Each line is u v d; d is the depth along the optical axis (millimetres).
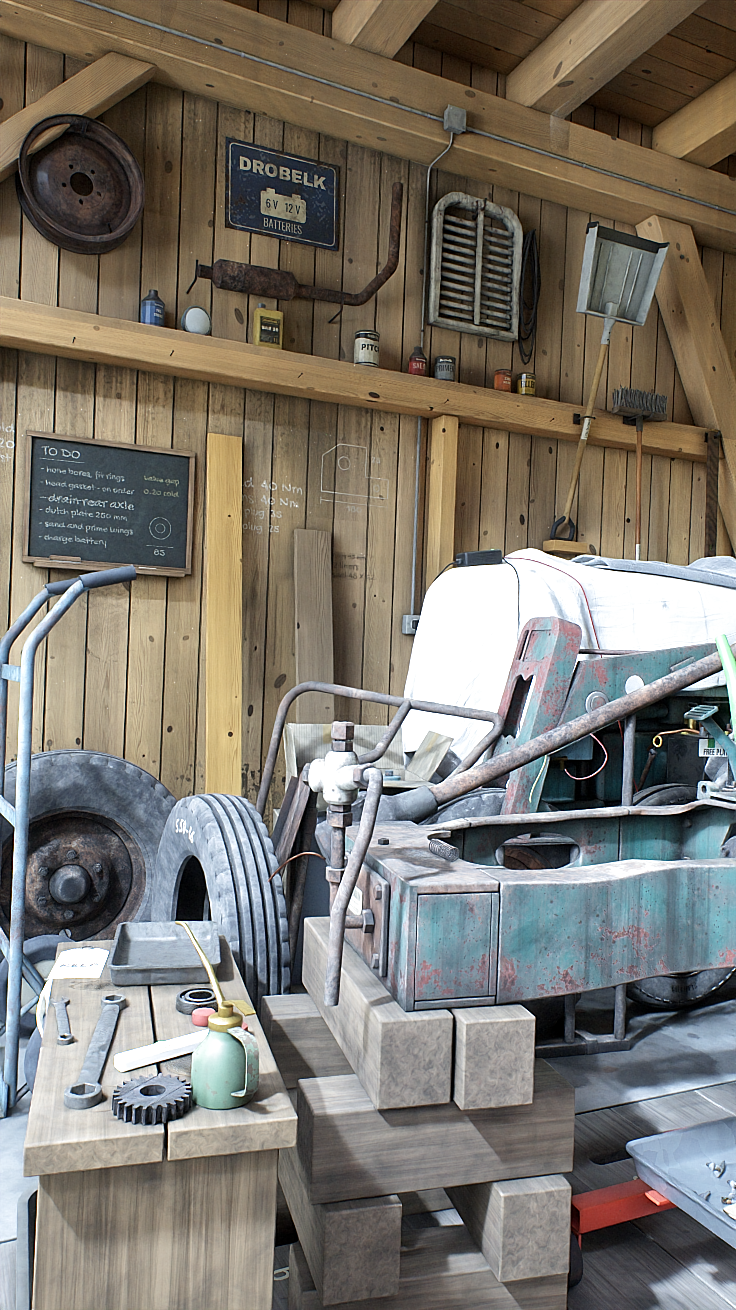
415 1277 1350
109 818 2586
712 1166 1539
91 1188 1068
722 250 4999
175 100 3759
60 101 3460
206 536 3843
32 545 3550
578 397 4641
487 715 2542
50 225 3508
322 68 3810
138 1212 1083
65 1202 1061
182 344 3649
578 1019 2675
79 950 1662
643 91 4503
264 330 3829
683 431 4755
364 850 1302
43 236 3554
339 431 4092
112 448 3670
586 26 3883
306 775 1454
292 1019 1633
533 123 4252
